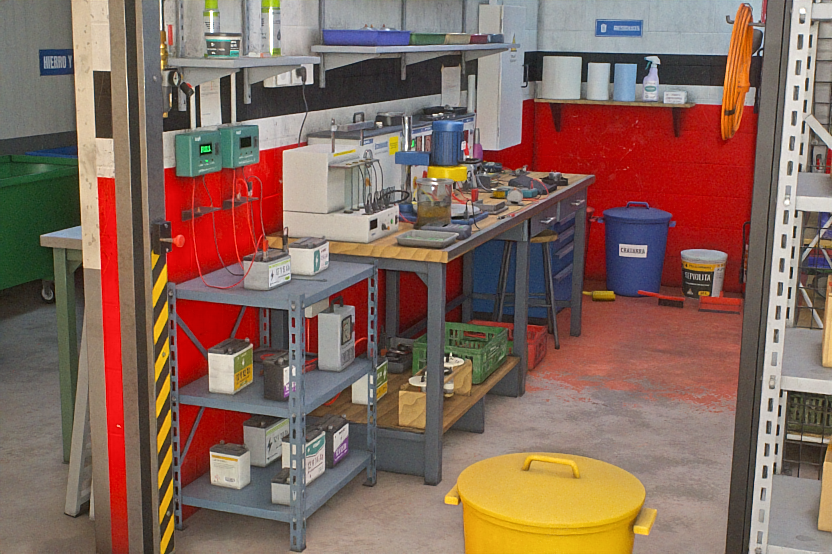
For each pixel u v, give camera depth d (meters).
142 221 3.425
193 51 3.707
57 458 4.447
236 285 3.727
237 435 4.208
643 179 7.544
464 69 6.225
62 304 4.271
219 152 3.790
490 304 6.620
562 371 5.689
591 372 5.680
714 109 7.310
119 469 3.562
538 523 2.634
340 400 4.606
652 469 4.433
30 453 4.495
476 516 2.754
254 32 4.067
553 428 4.872
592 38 7.486
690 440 4.755
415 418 4.294
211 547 3.711
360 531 3.846
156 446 3.497
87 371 3.779
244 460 3.870
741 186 7.342
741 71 3.201
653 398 5.292
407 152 4.667
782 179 2.403
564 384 5.480
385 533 3.834
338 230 4.170
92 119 3.359
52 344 6.021
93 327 3.496
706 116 7.334
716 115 7.313
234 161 3.887
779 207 2.415
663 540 3.815
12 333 6.221
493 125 6.494
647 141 7.489
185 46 3.661
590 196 7.684
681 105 7.118
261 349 4.268
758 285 2.953
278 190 4.342
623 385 5.479
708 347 6.165
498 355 5.054
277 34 3.969
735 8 7.155
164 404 3.518
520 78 6.795
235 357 3.728
